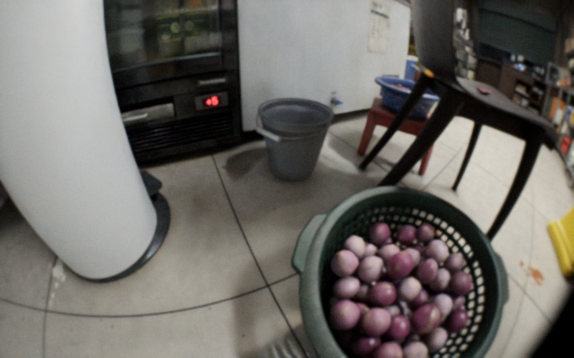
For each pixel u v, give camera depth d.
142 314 0.267
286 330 0.262
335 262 0.264
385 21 0.876
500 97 0.243
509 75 1.940
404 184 0.604
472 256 0.252
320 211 0.546
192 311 0.296
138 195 0.410
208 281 0.364
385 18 0.867
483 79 2.946
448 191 0.522
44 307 0.172
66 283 0.264
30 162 0.172
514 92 2.045
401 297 0.187
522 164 0.149
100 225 0.288
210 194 0.624
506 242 0.230
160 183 0.550
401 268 0.210
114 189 0.324
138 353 0.183
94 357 0.134
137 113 0.622
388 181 0.382
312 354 0.209
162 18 0.609
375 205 0.342
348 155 0.799
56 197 0.213
